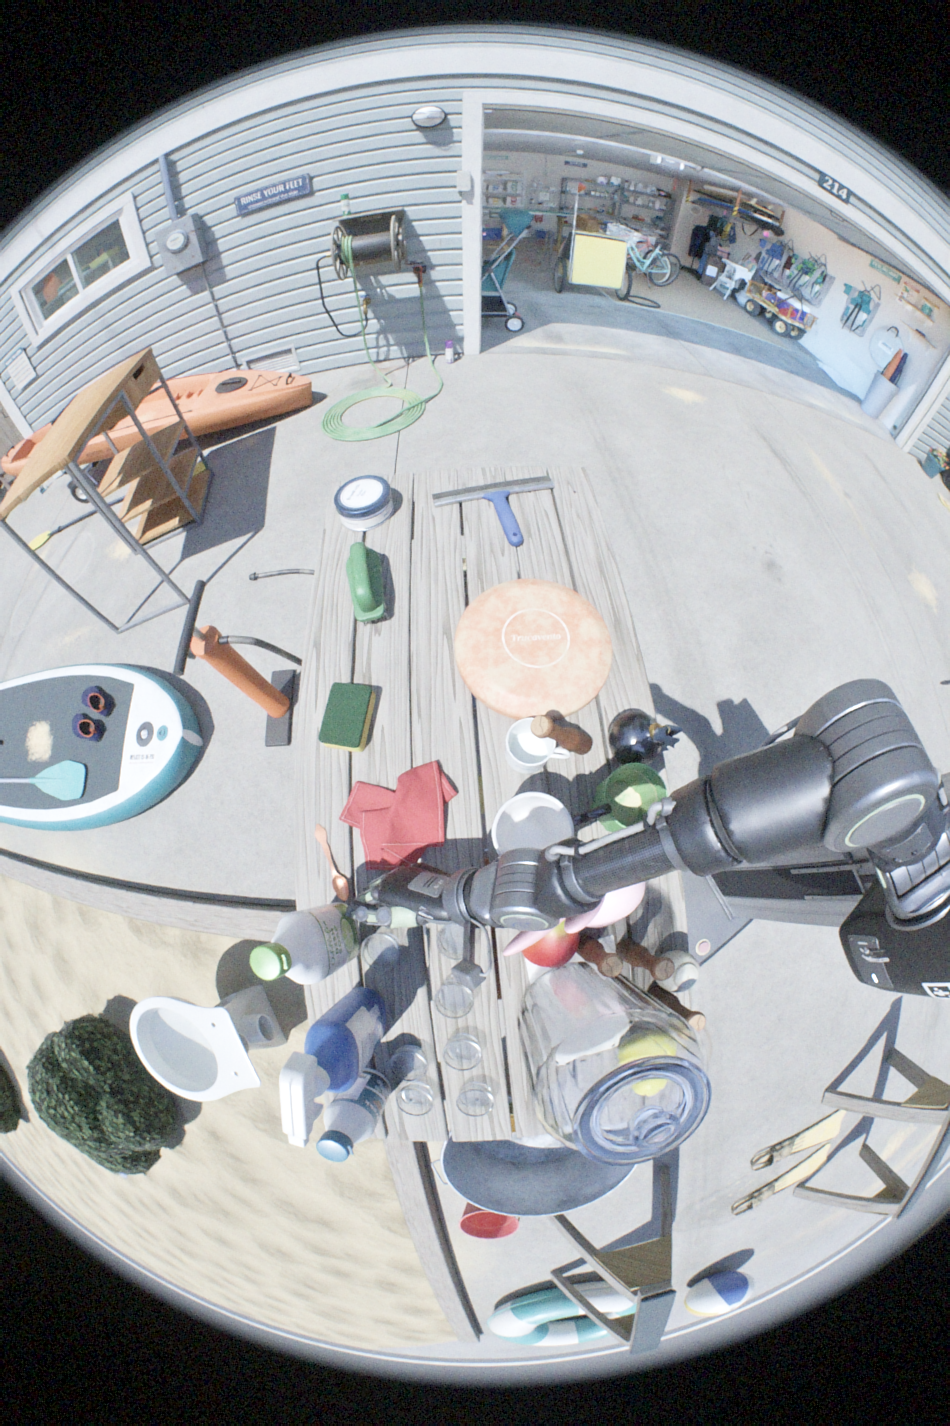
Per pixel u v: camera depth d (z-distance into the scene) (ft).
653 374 8.133
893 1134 2.050
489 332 8.742
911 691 5.181
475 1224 2.265
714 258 12.674
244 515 6.028
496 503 2.521
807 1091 3.002
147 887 3.928
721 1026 3.564
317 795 1.927
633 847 0.943
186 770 4.374
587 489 2.684
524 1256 2.101
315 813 1.896
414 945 1.700
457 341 7.768
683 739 4.813
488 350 8.222
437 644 2.222
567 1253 2.103
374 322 6.924
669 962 1.285
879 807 0.553
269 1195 2.323
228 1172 2.388
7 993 2.619
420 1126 1.341
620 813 1.923
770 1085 3.146
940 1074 2.363
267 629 5.226
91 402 2.904
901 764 0.527
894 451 8.701
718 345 9.747
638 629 5.325
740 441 7.230
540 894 1.084
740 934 3.976
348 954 1.486
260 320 6.051
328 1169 2.718
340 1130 0.949
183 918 3.601
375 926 1.723
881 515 6.917
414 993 1.616
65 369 4.416
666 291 12.403
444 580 2.369
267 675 4.988
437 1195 2.665
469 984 1.023
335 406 7.121
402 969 1.656
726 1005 3.662
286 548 5.730
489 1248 2.196
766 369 9.434
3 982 2.685
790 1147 2.530
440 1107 1.392
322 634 2.235
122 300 3.712
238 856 4.186
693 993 3.746
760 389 8.595
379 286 6.057
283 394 6.494
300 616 5.298
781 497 6.604
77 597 4.109
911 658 5.431
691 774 4.663
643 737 1.800
